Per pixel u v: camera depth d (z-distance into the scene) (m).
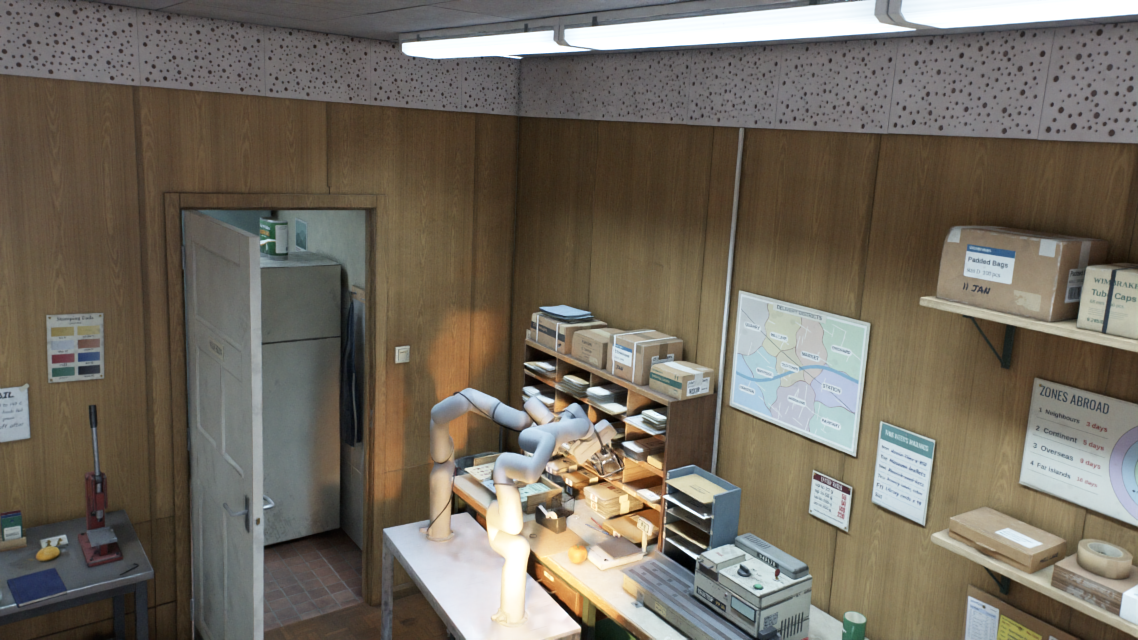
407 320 4.673
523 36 3.050
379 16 3.268
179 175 3.888
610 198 4.238
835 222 3.174
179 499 4.123
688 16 2.381
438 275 4.736
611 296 4.284
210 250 3.640
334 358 5.416
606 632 4.111
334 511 5.604
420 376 4.781
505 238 4.949
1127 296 2.169
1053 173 2.553
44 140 3.579
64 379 3.766
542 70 4.619
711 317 3.725
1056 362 2.582
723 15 2.275
